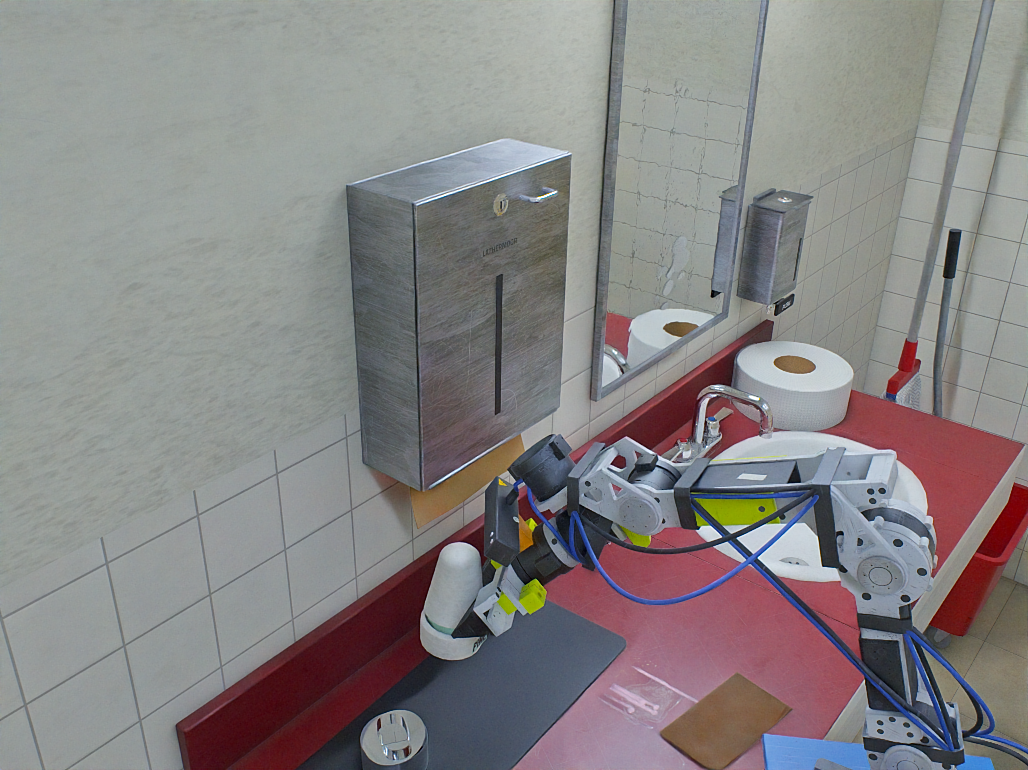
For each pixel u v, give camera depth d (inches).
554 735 50.17
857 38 83.44
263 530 46.07
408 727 47.45
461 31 46.20
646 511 40.08
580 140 56.41
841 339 105.09
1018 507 106.11
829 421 77.43
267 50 38.22
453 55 46.27
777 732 50.64
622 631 56.99
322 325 45.00
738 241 77.28
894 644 37.92
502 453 55.66
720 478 39.69
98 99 33.57
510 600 42.22
